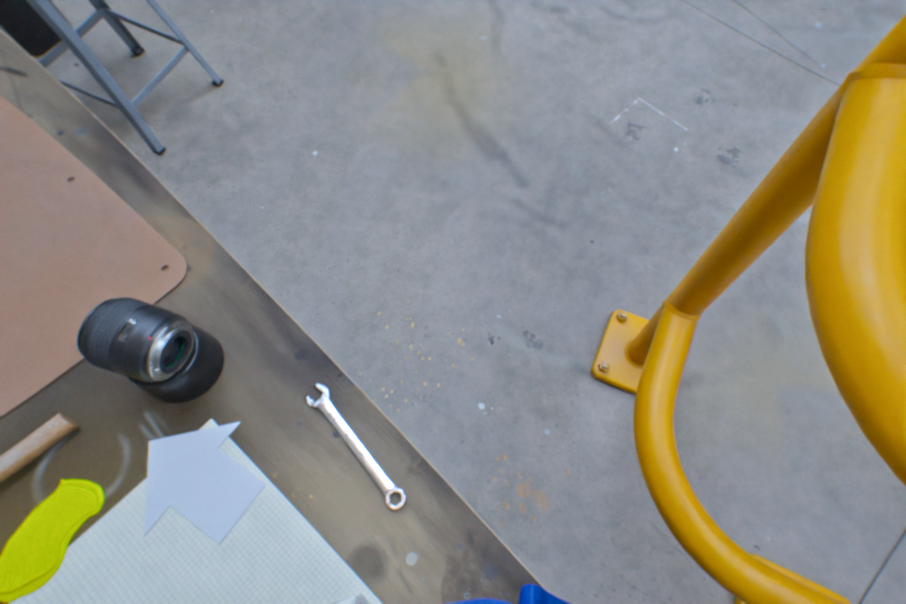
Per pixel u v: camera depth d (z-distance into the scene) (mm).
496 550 547
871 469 1444
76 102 787
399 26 2125
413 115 1946
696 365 1559
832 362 516
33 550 554
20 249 688
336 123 1933
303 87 2001
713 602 1322
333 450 588
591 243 1726
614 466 1447
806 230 1736
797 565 1354
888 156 558
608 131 1908
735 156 1857
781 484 1429
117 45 2080
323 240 1738
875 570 1354
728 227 940
